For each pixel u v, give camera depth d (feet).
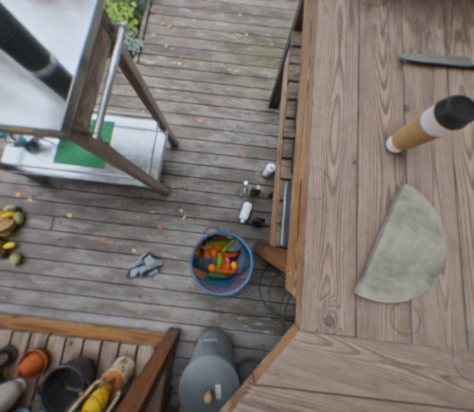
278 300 3.815
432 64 1.271
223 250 3.798
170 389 3.464
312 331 1.002
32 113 1.425
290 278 1.452
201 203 4.104
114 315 3.756
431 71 1.262
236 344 3.682
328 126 1.189
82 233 3.977
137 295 3.794
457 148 1.178
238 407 0.943
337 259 1.062
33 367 2.765
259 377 0.972
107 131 3.522
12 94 1.447
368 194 1.124
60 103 1.441
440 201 1.123
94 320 3.714
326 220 1.096
